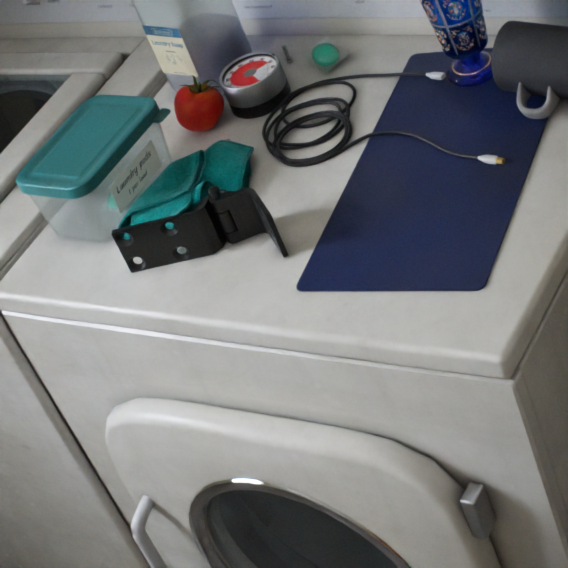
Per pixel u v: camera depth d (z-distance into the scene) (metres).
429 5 1.716
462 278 1.531
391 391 1.553
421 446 1.596
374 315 1.539
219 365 1.676
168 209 1.758
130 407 1.790
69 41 2.242
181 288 1.684
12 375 1.930
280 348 1.593
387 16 1.930
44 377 1.892
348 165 1.752
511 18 1.835
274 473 1.700
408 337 1.496
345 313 1.557
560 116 1.684
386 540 1.685
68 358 1.828
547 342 1.506
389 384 1.546
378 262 1.596
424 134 1.743
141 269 1.734
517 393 1.460
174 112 1.978
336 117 1.823
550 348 1.514
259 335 1.594
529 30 1.679
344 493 1.658
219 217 1.691
